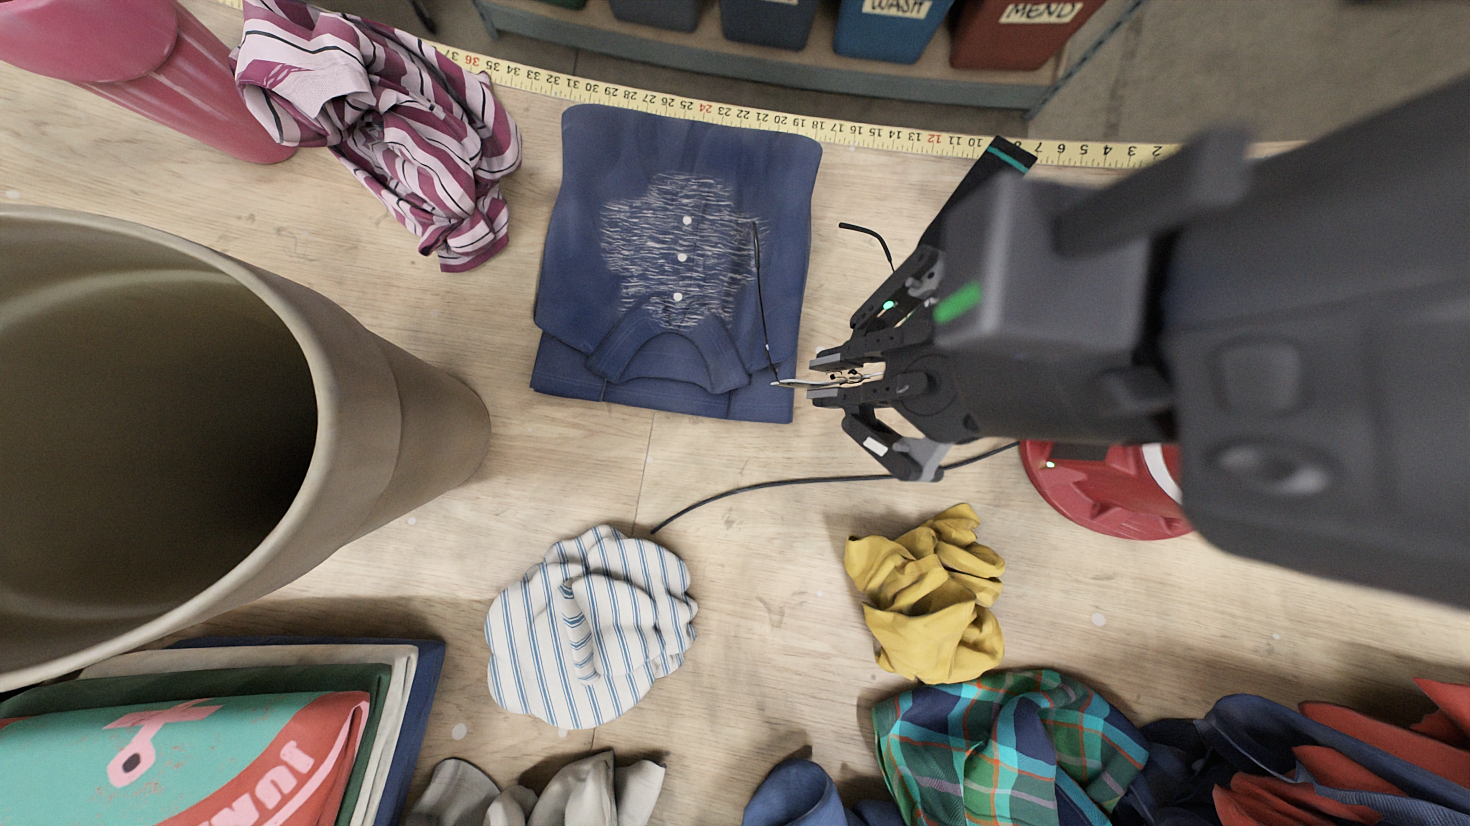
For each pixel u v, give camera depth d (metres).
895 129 0.456
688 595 0.410
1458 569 0.072
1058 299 0.077
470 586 0.411
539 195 0.450
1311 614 0.412
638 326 0.417
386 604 0.410
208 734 0.304
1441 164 0.071
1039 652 0.406
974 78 1.310
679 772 0.395
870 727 0.399
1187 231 0.090
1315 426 0.079
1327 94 1.401
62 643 0.224
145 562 0.275
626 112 0.413
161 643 0.408
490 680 0.376
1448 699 0.378
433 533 0.416
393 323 0.436
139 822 0.300
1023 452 0.420
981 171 0.451
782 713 0.400
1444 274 0.069
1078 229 0.074
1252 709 0.365
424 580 0.412
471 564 0.413
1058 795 0.387
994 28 1.195
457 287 0.440
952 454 0.424
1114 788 0.374
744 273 0.424
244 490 0.333
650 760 0.396
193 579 0.269
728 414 0.418
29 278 0.251
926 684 0.403
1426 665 0.409
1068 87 1.413
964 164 0.454
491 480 0.421
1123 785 0.372
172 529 0.295
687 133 0.422
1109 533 0.407
